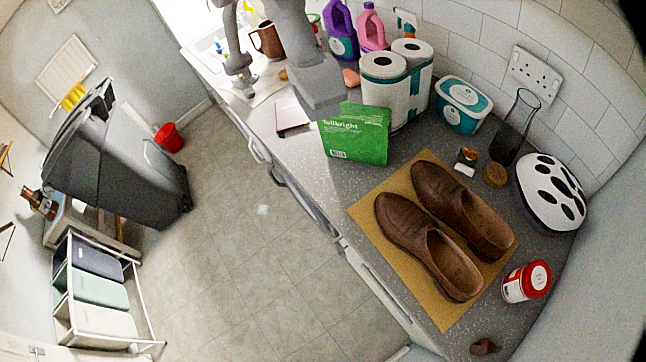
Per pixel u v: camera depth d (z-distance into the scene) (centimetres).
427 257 36.8
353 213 51.1
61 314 85.3
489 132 49.4
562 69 21.8
